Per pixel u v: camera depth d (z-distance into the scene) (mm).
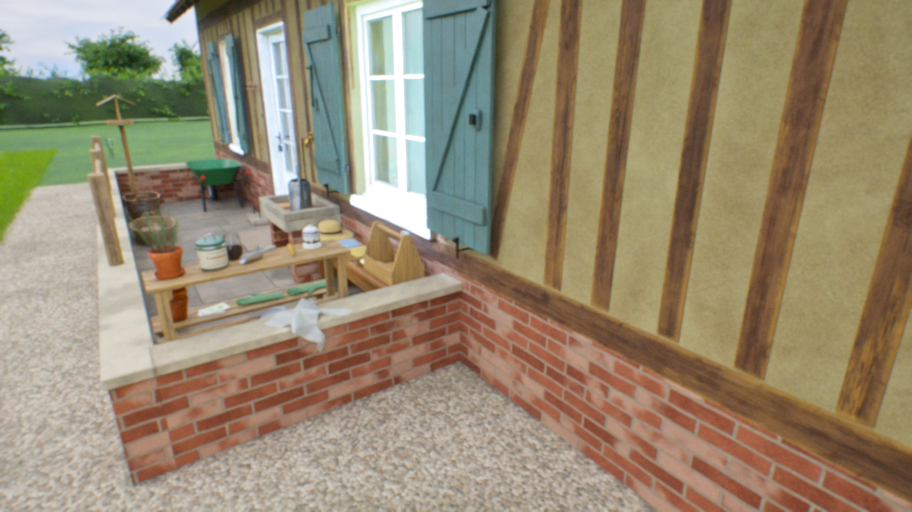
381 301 2479
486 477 2025
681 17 1469
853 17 1143
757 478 1527
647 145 1638
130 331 2171
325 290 2738
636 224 1729
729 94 1397
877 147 1149
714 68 1413
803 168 1276
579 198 1922
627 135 1688
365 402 2506
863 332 1233
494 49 2063
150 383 1923
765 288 1407
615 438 1985
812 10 1200
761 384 1465
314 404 2386
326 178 3927
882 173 1150
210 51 6728
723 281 1509
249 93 5769
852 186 1202
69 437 2260
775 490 1487
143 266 4406
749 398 1503
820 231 1274
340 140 3558
